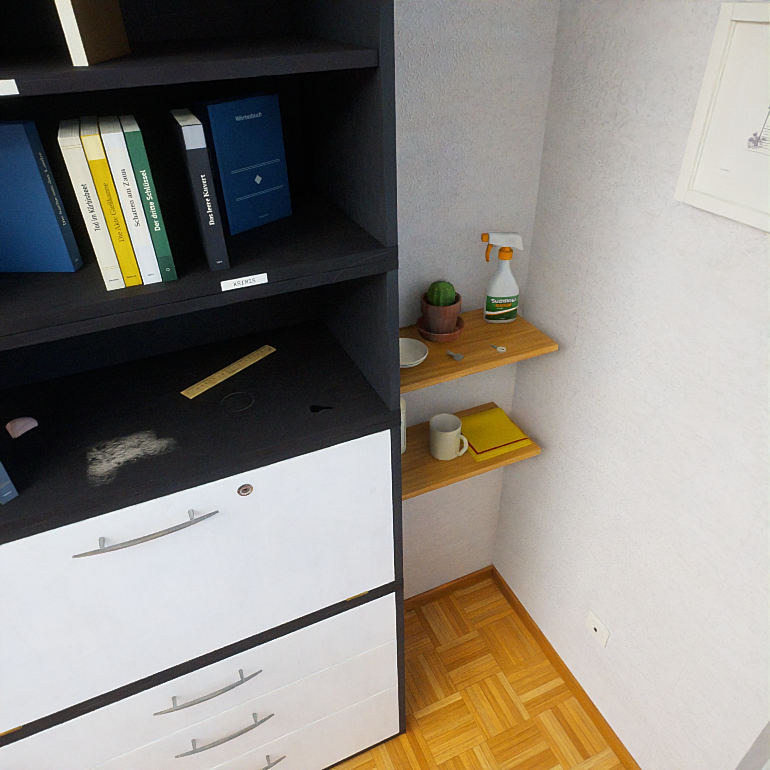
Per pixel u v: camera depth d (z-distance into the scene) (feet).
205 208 2.451
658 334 3.803
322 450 3.288
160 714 3.801
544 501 5.655
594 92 3.788
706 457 3.694
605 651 5.329
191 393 3.535
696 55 3.082
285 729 4.672
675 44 3.177
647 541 4.414
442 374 4.137
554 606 5.996
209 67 2.127
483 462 4.911
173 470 2.990
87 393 3.586
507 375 5.516
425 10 3.554
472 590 7.007
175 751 4.223
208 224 2.489
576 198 4.189
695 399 3.658
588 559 5.207
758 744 4.036
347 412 3.349
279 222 3.120
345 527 3.702
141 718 3.873
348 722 5.026
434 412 5.381
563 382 4.887
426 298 4.557
